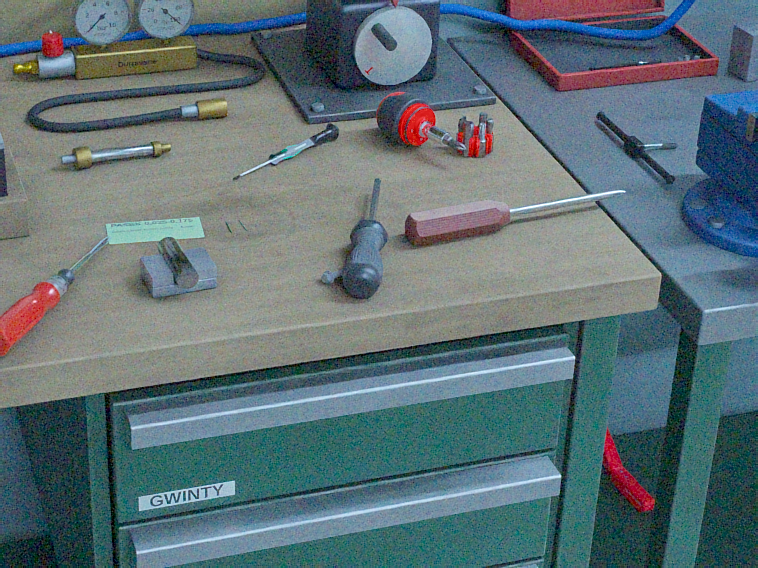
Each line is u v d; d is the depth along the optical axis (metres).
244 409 1.514
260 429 1.573
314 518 1.606
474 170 1.781
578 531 1.789
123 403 1.510
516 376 1.595
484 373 1.581
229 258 1.605
